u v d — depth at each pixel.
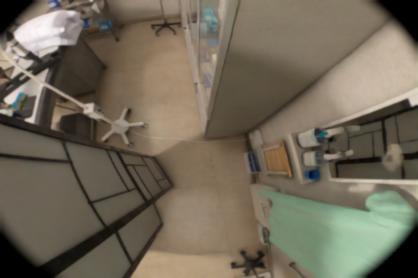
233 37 0.344
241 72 0.516
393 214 0.242
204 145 1.721
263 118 1.183
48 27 0.863
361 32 0.300
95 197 0.443
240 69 0.497
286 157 0.956
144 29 2.202
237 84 0.603
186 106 1.836
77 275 0.338
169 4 1.997
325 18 0.270
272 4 0.243
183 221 1.495
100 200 0.447
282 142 0.981
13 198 0.191
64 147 0.439
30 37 0.862
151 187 1.006
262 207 1.252
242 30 0.321
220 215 1.526
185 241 1.432
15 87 0.887
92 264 0.438
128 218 0.514
